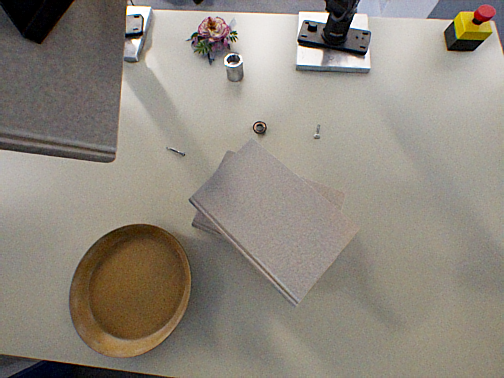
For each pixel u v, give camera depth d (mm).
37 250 476
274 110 554
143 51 624
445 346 401
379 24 621
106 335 417
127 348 404
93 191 509
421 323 412
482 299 420
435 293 426
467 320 411
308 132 533
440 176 491
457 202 473
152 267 450
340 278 439
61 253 472
